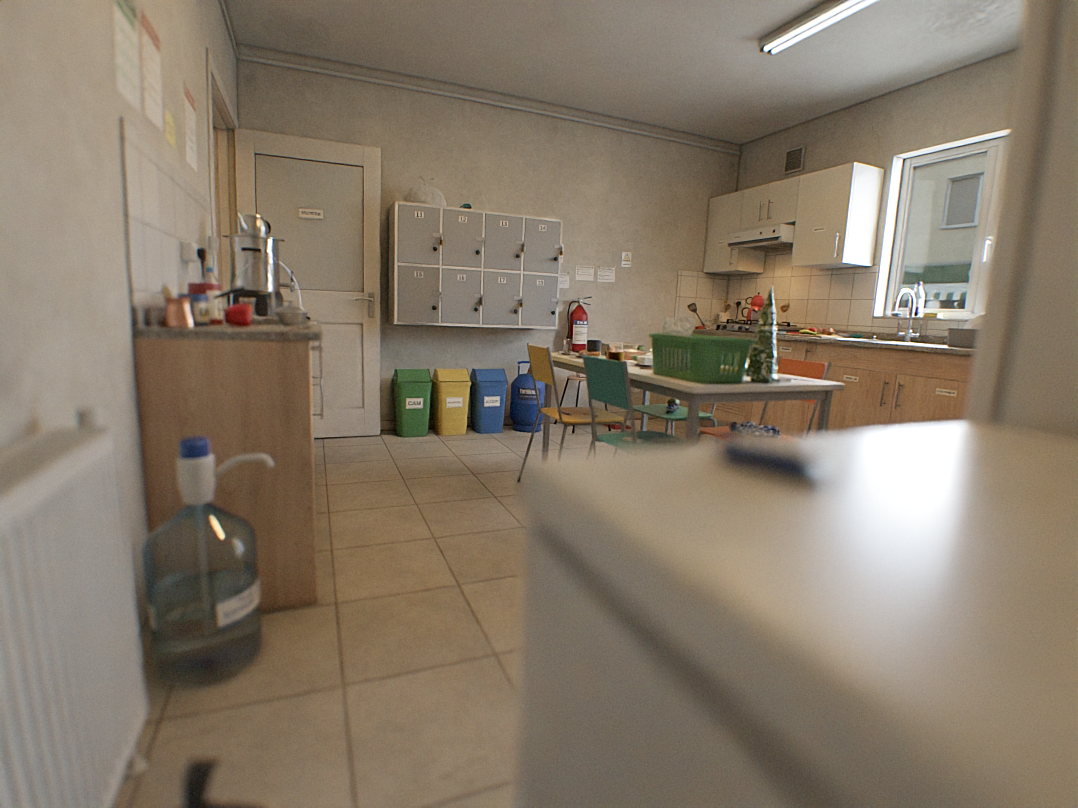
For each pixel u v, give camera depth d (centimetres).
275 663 142.8
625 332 492.4
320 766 110.8
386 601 176.8
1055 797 14.3
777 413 404.1
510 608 176.2
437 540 226.0
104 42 121.3
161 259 167.7
